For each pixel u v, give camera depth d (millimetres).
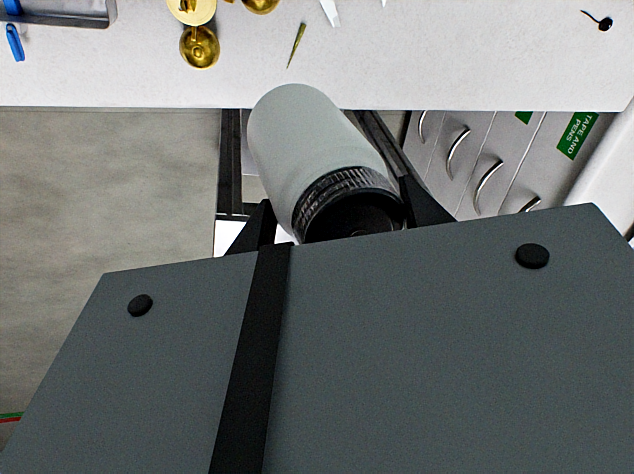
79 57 414
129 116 1342
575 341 67
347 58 454
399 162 818
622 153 608
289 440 65
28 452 75
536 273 78
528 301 74
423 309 78
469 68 483
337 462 61
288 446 65
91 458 71
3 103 432
